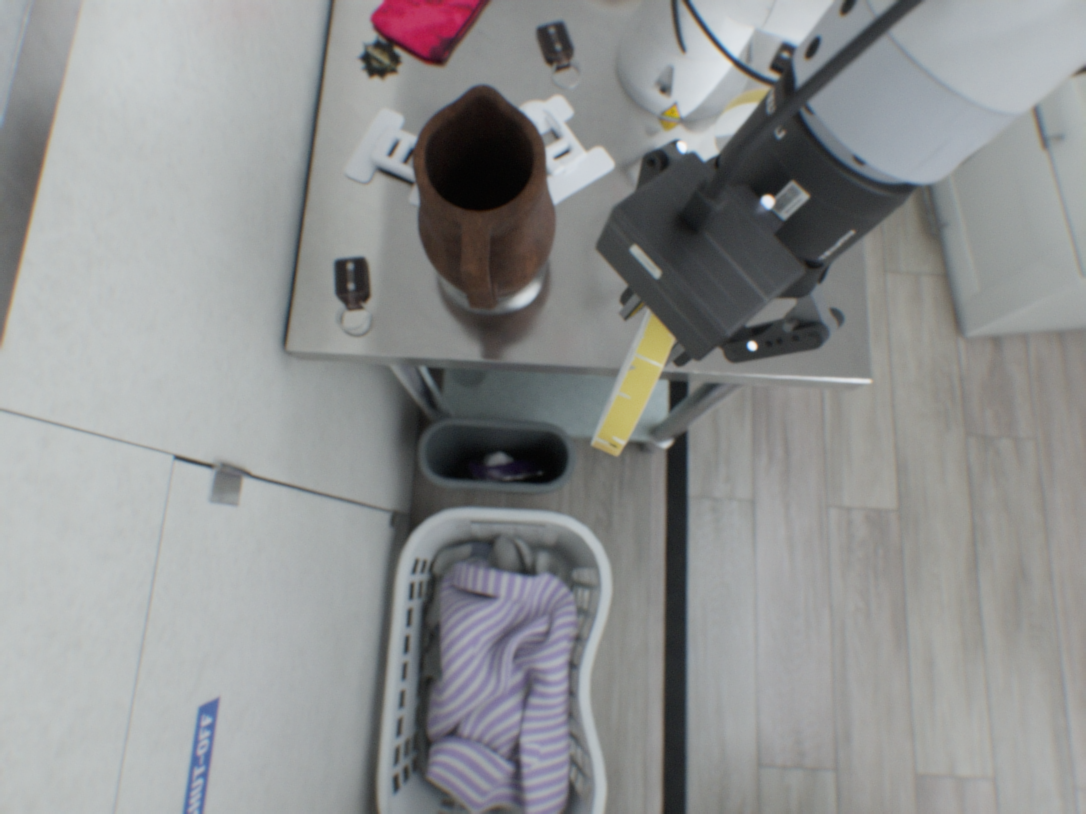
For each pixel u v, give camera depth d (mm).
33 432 346
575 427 1336
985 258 1615
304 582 786
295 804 798
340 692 972
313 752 858
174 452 484
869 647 1553
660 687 1391
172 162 460
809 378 666
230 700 602
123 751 442
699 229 247
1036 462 1648
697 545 1600
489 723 1191
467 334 673
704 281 245
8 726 340
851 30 228
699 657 1546
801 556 1596
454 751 1167
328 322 674
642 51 684
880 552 1599
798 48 258
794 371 667
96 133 381
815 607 1571
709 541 1602
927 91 219
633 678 1394
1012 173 1510
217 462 544
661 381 1357
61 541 372
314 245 692
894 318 1725
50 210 349
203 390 521
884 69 222
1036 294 1459
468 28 749
